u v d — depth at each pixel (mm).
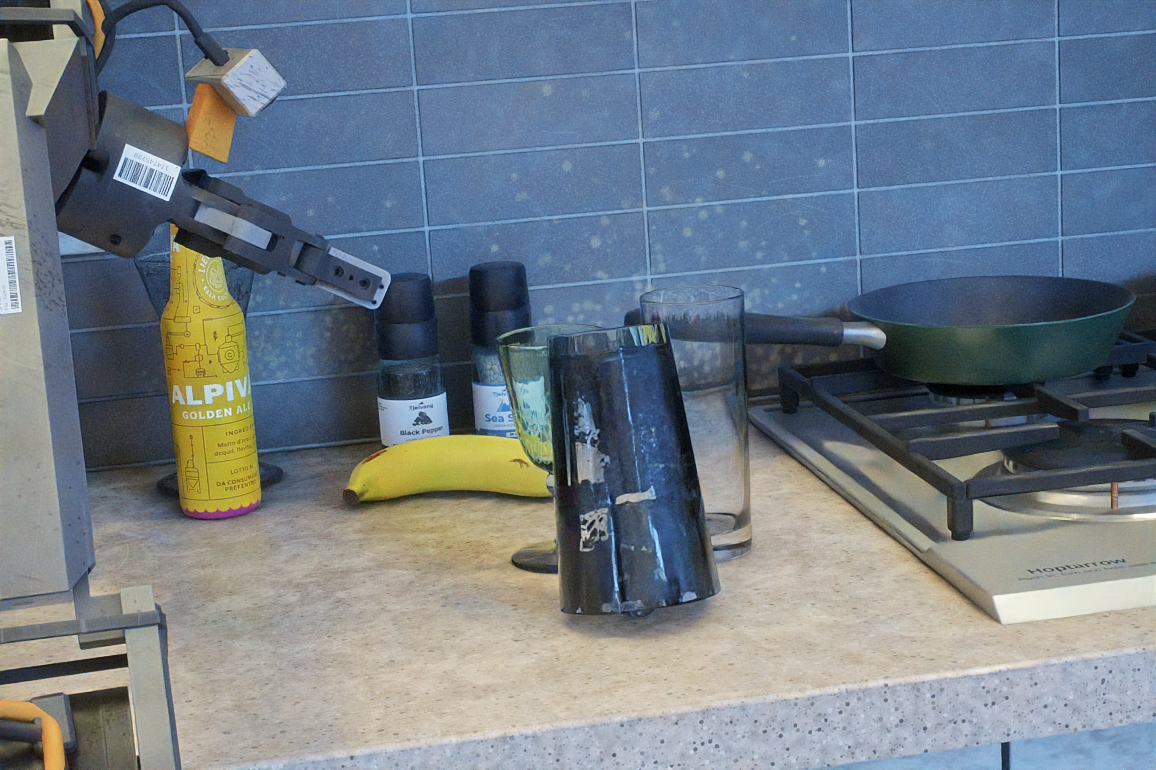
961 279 1545
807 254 1581
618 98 1531
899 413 1357
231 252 1017
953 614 1078
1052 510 1225
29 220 659
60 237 1466
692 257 1565
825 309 1593
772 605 1112
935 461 1366
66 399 654
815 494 1324
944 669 1000
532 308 1550
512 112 1518
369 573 1218
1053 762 1045
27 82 674
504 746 961
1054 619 1060
